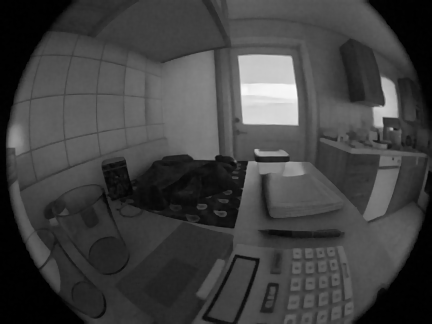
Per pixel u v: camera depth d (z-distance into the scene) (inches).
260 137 60.31
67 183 6.51
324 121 47.17
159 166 11.51
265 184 11.02
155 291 2.23
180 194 10.36
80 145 8.46
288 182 11.16
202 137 42.11
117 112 13.01
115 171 9.83
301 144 56.20
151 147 19.30
